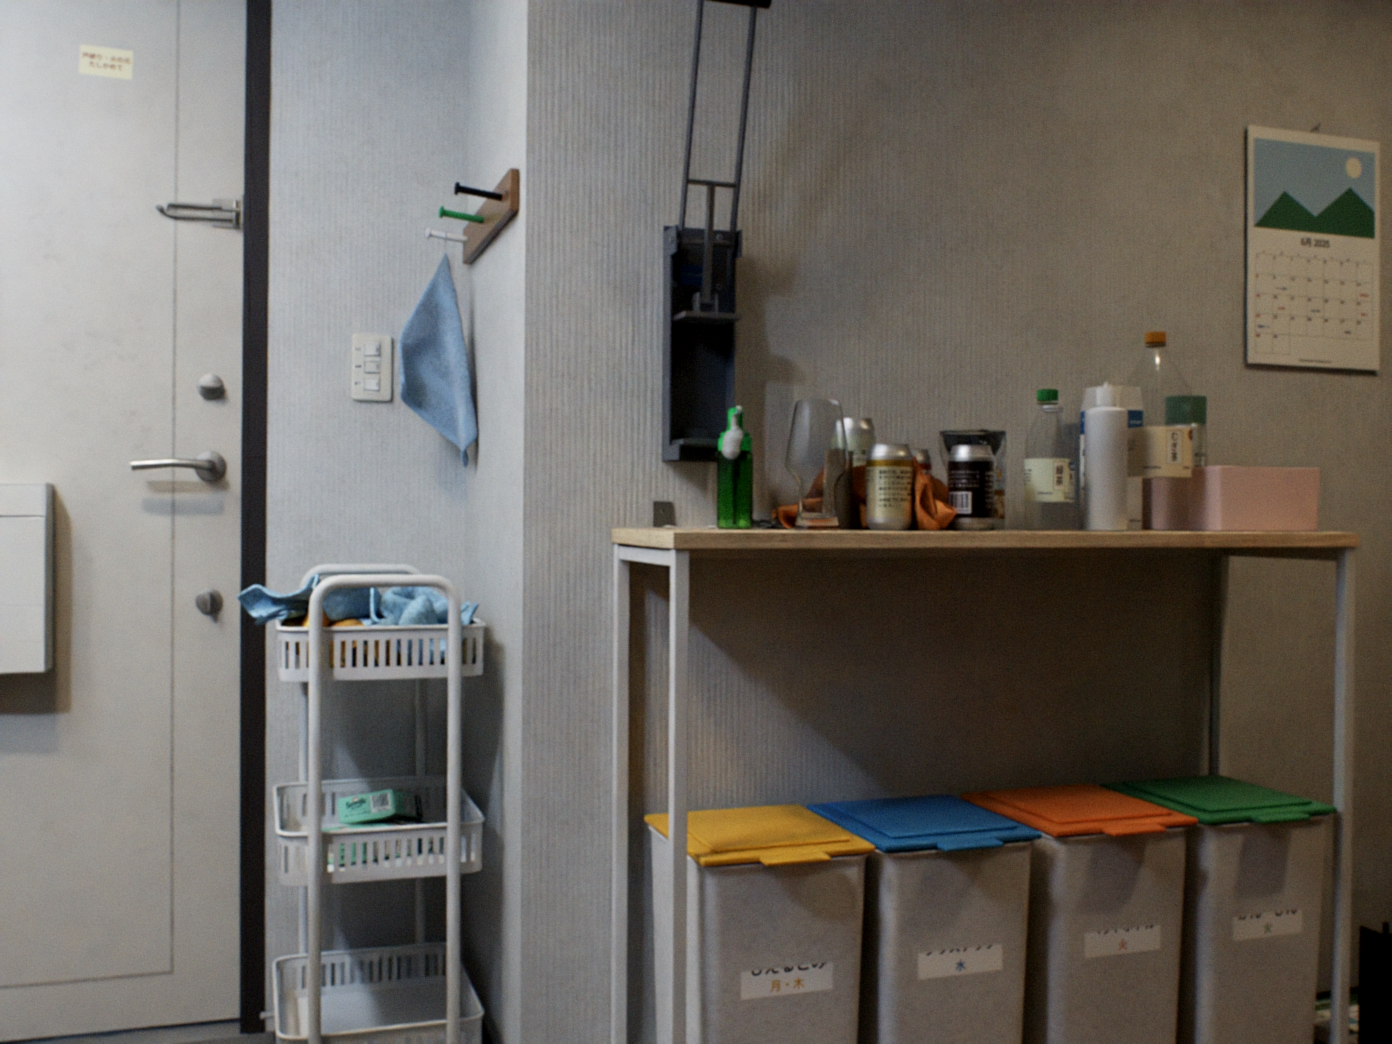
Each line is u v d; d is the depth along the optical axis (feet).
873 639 6.914
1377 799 8.006
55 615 7.470
